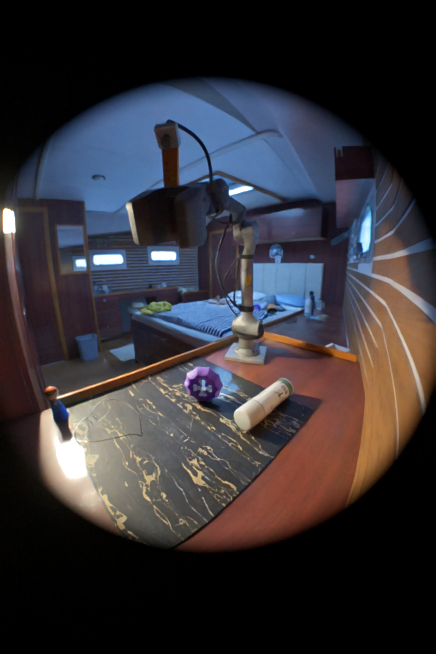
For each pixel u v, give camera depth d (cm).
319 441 39.9
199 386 53.8
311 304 200.8
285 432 42.9
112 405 52.7
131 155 145.3
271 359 78.4
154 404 53.5
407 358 19.8
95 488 30.2
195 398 55.9
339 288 249.2
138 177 189.3
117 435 42.6
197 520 26.1
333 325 171.9
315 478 31.8
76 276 248.8
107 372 228.2
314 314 210.9
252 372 69.3
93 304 267.6
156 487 31.4
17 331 43.6
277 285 308.2
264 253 319.8
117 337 333.3
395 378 22.7
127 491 30.3
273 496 29.5
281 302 262.0
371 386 44.6
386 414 22.7
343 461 34.3
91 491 29.7
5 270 40.1
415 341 17.1
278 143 125.6
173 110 94.6
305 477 32.3
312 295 205.8
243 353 78.2
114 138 119.1
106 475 33.0
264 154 144.3
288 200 267.5
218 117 101.3
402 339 24.5
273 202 272.1
